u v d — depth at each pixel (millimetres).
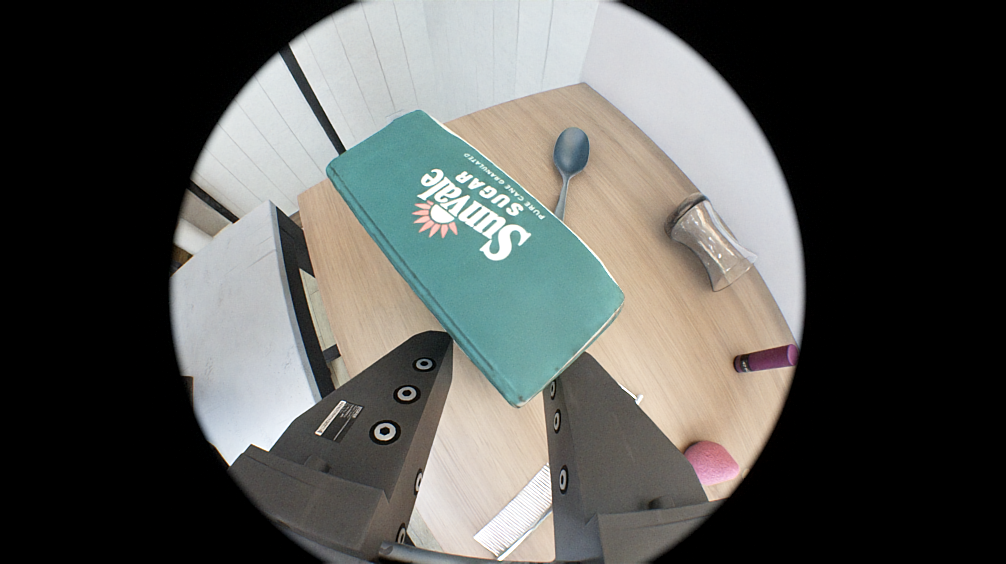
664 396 211
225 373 218
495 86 582
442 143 74
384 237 65
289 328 234
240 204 861
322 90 710
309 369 232
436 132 76
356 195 69
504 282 60
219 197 769
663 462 56
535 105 327
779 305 235
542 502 185
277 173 869
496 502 188
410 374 84
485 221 65
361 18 564
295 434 56
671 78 232
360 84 768
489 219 65
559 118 318
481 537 178
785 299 224
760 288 240
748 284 242
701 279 245
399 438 61
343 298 245
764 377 208
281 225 299
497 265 61
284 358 224
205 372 217
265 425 203
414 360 91
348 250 261
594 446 62
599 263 63
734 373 213
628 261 252
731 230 268
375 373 83
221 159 665
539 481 192
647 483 51
